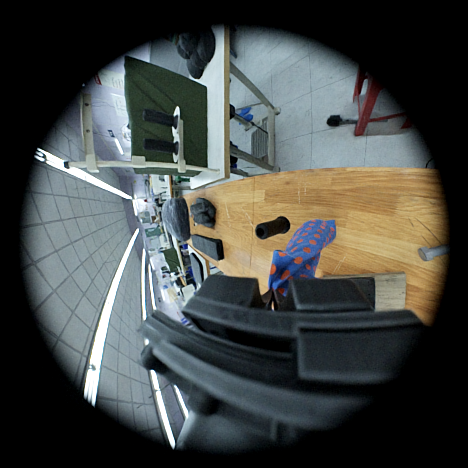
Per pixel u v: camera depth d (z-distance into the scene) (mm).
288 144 807
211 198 683
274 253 136
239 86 884
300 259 143
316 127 593
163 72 273
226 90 360
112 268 3221
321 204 256
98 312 1695
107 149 2758
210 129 513
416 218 104
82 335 1028
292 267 134
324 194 243
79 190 1865
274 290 109
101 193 3269
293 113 662
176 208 1012
